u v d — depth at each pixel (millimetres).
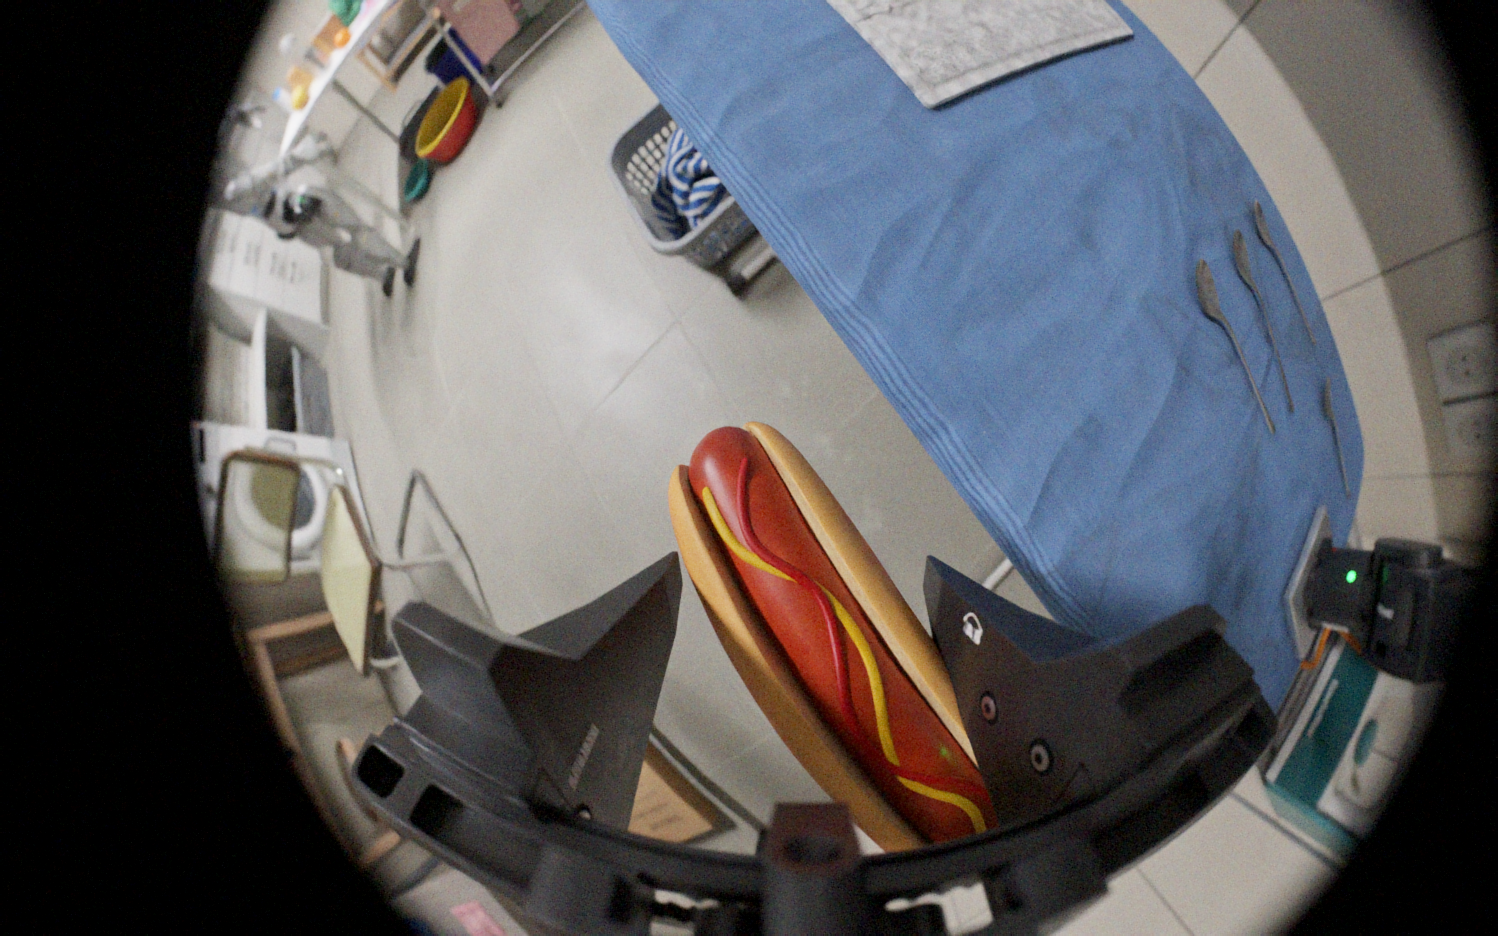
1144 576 182
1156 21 315
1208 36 264
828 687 90
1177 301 209
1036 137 221
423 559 718
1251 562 183
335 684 507
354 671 640
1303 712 150
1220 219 223
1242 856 146
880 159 212
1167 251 214
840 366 1110
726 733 933
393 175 1191
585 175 1180
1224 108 304
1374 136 133
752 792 895
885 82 222
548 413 1057
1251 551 185
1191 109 241
